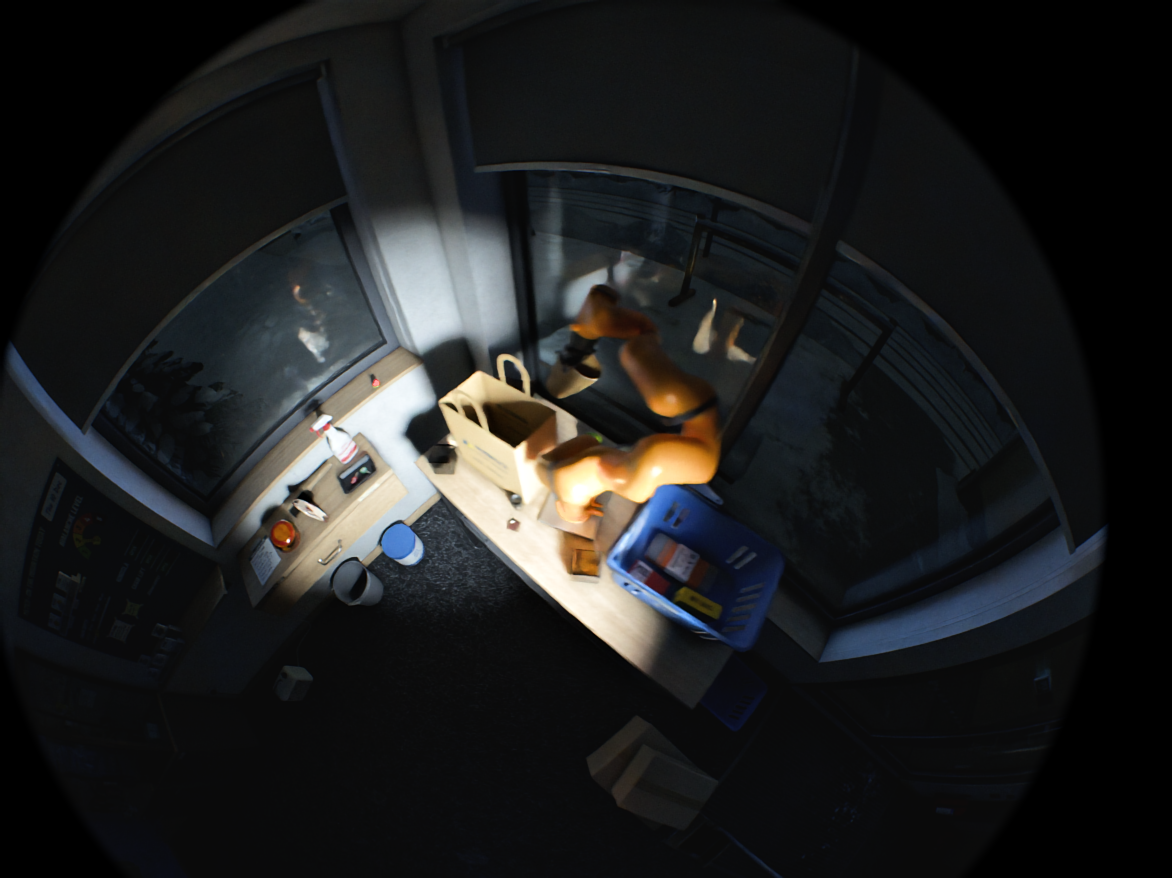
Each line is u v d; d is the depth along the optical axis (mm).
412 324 1139
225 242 393
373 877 857
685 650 807
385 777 1251
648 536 971
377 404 1271
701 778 862
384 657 1597
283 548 946
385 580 1817
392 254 850
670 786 863
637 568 901
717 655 790
